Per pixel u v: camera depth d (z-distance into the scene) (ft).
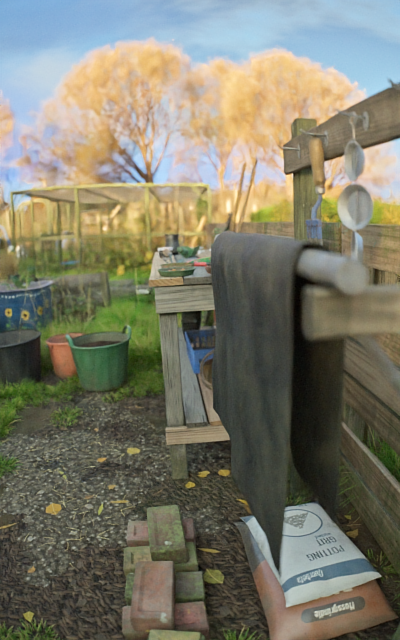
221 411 4.051
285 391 1.886
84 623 3.058
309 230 3.251
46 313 12.673
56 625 2.981
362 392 4.330
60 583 3.546
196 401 5.840
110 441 6.506
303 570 3.147
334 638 2.821
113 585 3.591
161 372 9.571
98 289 16.136
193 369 6.931
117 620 3.139
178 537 3.763
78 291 16.156
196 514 4.729
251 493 2.765
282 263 1.766
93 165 94.460
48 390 8.604
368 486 4.288
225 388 3.770
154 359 10.201
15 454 6.036
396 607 3.034
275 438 2.080
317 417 2.135
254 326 2.290
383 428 3.871
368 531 4.189
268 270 1.953
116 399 8.069
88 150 93.297
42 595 3.343
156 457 6.025
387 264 3.617
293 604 2.929
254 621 3.130
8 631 2.773
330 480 2.004
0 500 4.844
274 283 1.847
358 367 4.404
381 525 3.854
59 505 4.843
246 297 2.522
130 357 10.146
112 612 3.234
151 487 5.290
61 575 3.663
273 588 3.259
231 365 3.136
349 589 3.061
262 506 2.500
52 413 7.507
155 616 2.791
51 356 9.293
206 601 3.409
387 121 2.088
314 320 1.411
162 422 7.138
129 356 10.323
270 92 89.545
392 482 3.702
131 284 20.347
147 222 29.523
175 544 3.664
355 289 1.311
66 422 7.171
